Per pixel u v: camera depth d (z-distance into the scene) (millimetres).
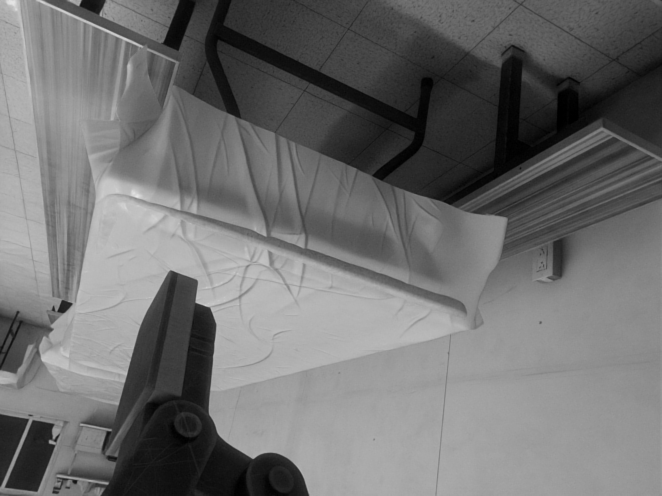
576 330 1335
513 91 1343
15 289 5010
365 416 2134
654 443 1077
